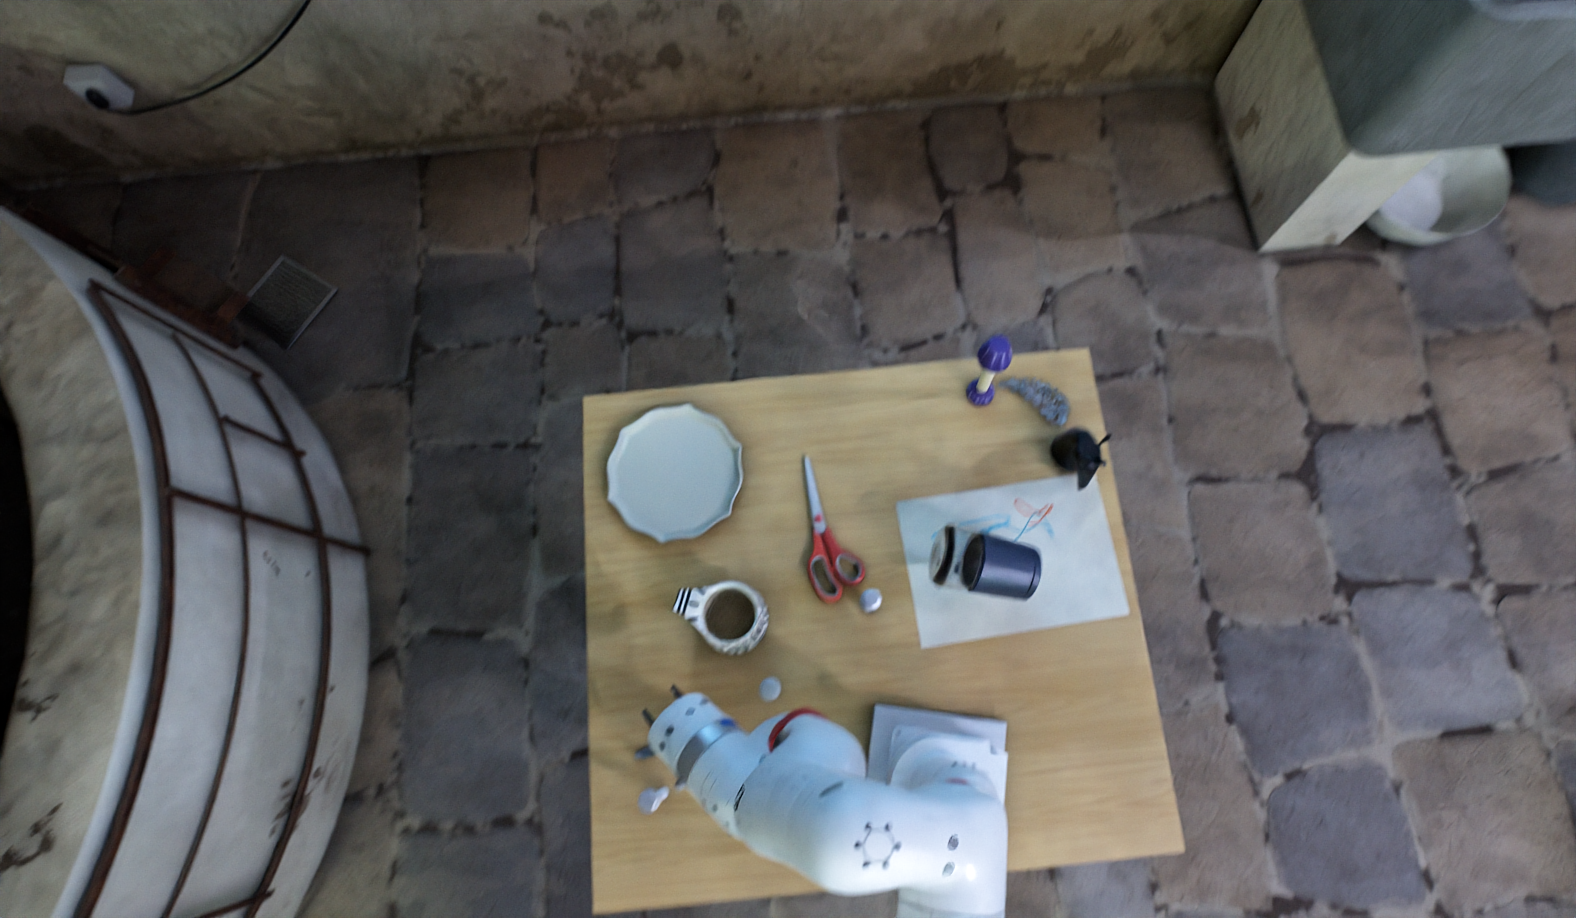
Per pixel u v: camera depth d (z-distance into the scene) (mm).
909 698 1060
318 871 1683
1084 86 2161
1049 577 1098
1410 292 1998
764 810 613
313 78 1886
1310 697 1746
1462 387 1928
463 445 1929
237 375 1750
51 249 1448
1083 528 1115
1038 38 1987
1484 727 1728
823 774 593
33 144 2001
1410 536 1836
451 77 1923
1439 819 1678
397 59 1857
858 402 1169
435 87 1948
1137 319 1986
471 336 2002
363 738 1753
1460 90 1383
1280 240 1979
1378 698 1747
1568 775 1698
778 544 1116
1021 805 1023
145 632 1236
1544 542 1827
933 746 958
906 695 1061
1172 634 1786
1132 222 2063
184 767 1299
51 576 1241
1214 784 1702
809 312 2004
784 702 1061
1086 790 1027
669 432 1153
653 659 1078
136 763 1189
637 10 1794
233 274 2061
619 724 1056
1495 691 1745
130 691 1208
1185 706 1747
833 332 1989
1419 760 1708
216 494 1444
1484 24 1250
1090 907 1644
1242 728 1732
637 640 1084
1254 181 2010
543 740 1744
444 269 2053
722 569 1108
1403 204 2054
